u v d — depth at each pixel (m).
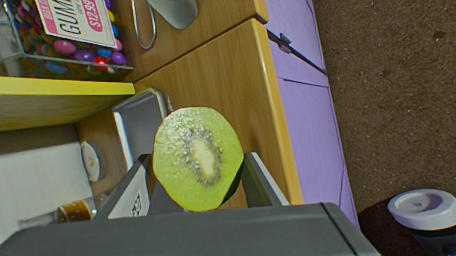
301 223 0.055
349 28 0.852
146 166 0.097
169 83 0.271
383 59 0.806
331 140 0.635
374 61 0.823
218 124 0.113
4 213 0.388
